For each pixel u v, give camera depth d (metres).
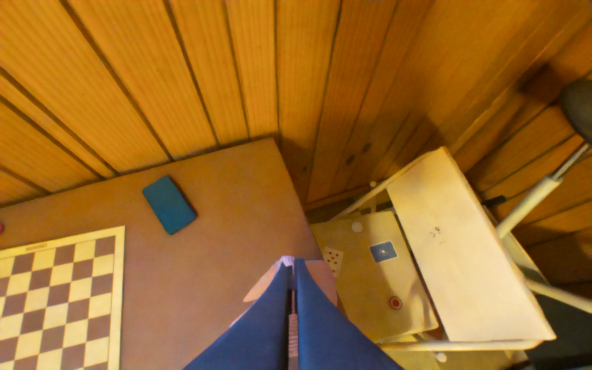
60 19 0.372
